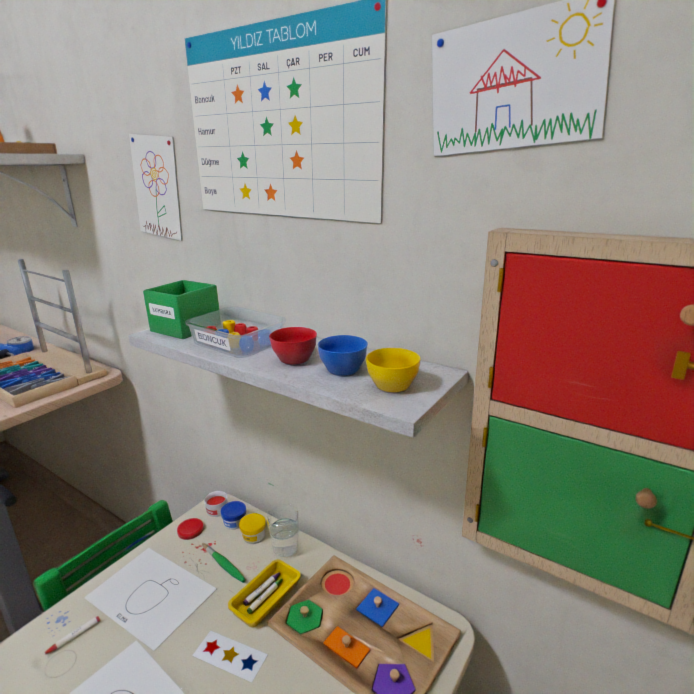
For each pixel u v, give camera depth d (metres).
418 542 0.904
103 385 1.266
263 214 0.876
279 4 0.727
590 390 0.592
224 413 1.143
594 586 0.673
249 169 0.858
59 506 1.914
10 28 1.163
